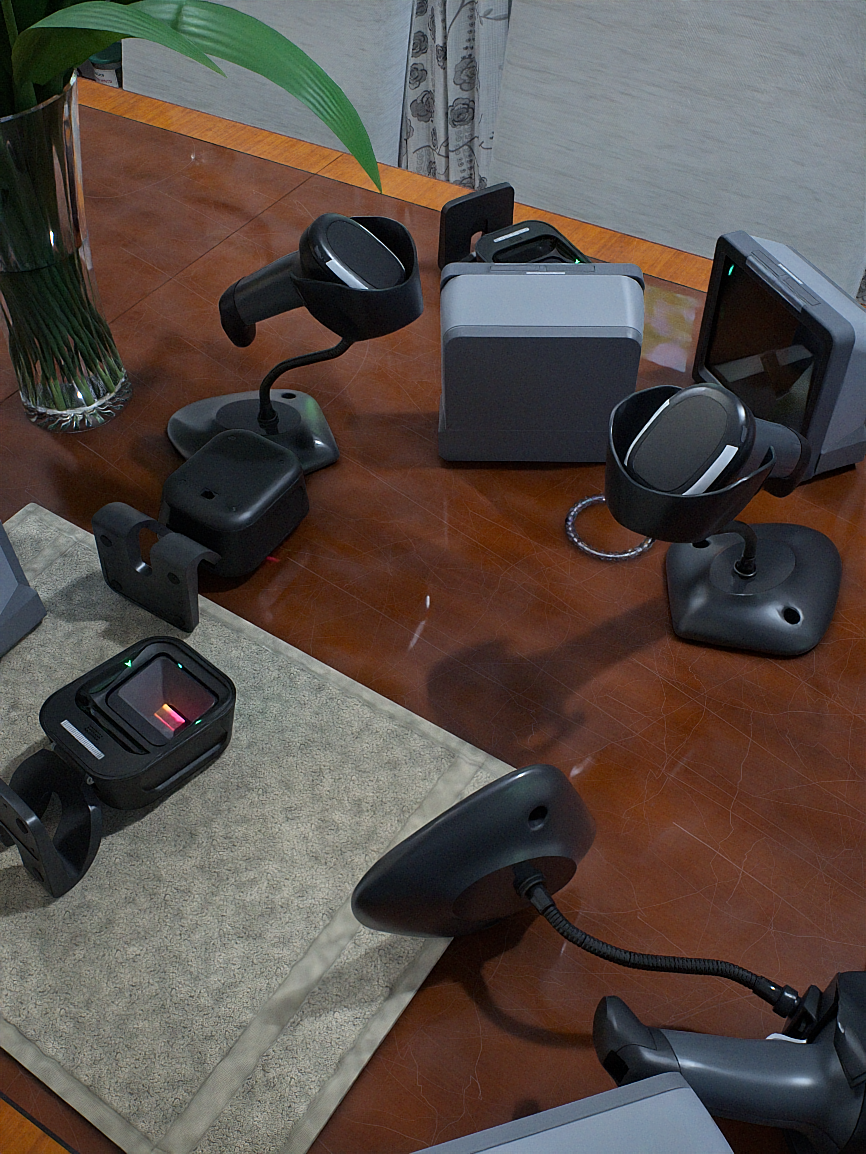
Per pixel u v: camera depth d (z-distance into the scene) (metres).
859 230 1.160
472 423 0.856
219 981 0.599
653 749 0.700
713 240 1.235
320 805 0.672
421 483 0.870
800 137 1.141
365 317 0.725
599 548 0.819
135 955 0.610
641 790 0.680
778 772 0.687
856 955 0.607
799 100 1.125
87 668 0.747
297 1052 0.573
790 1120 0.492
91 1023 0.585
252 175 1.210
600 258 1.084
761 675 0.737
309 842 0.656
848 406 0.813
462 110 2.384
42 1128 0.554
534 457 0.880
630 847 0.654
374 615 0.779
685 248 1.255
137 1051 0.575
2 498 0.868
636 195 1.256
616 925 0.621
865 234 1.164
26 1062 0.572
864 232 1.162
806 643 0.743
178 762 0.657
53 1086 0.563
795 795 0.675
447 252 1.051
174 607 0.752
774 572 0.763
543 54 1.241
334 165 1.221
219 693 0.679
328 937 0.615
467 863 0.542
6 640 0.741
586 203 1.291
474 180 2.517
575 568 0.806
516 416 0.849
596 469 0.877
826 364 0.772
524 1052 0.575
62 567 0.810
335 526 0.840
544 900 0.559
